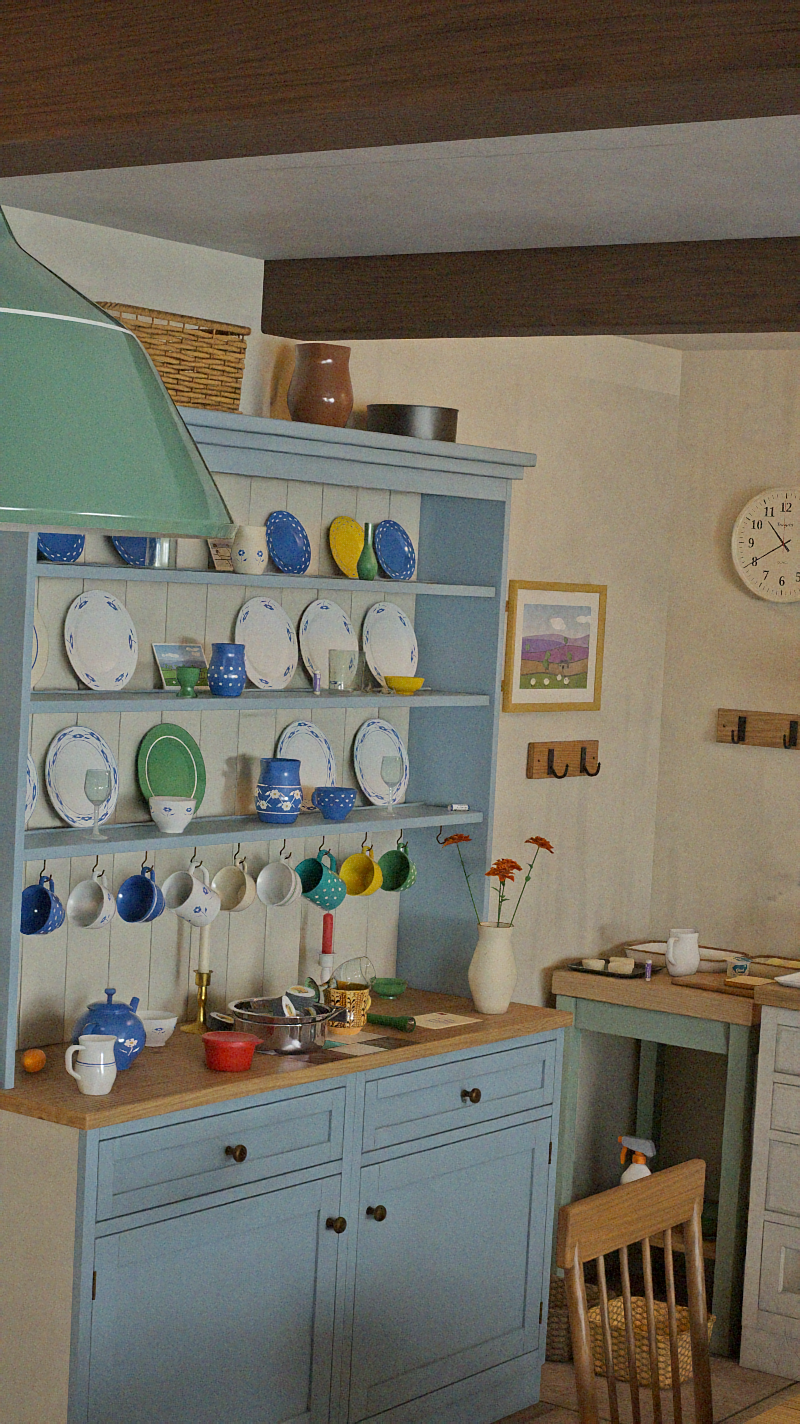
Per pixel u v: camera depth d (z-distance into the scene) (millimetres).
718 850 6349
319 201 4175
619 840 6322
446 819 5267
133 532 1284
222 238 4697
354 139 2620
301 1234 4600
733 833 6322
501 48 2344
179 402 4443
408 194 4048
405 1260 4885
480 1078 5056
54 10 2700
